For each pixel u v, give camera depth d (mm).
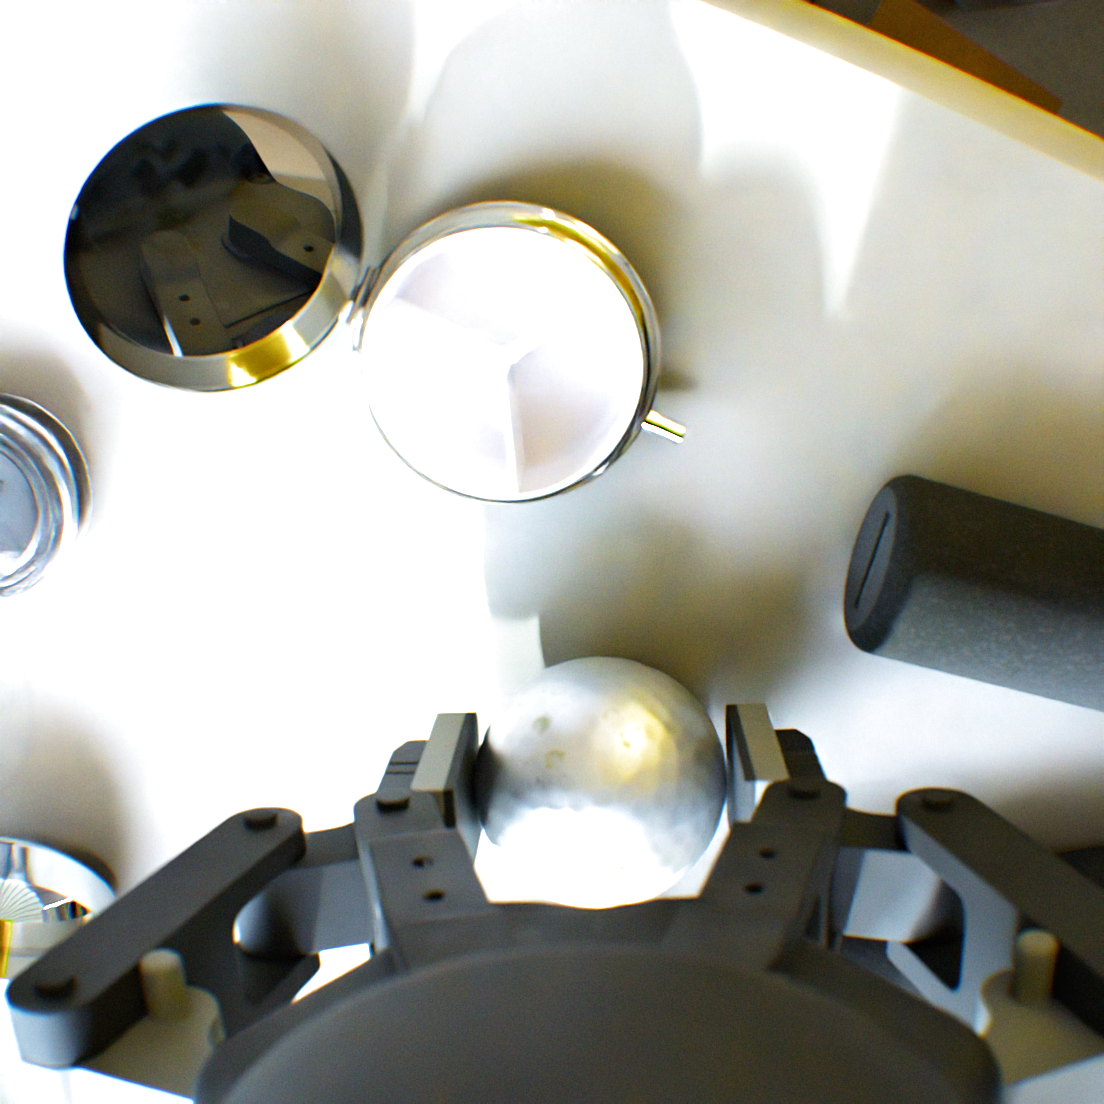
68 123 210
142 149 189
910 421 219
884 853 177
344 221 207
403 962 133
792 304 214
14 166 213
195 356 210
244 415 227
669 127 205
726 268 212
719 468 224
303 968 183
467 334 212
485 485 216
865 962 226
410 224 213
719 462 224
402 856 161
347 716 246
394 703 245
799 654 236
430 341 218
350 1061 91
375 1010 97
